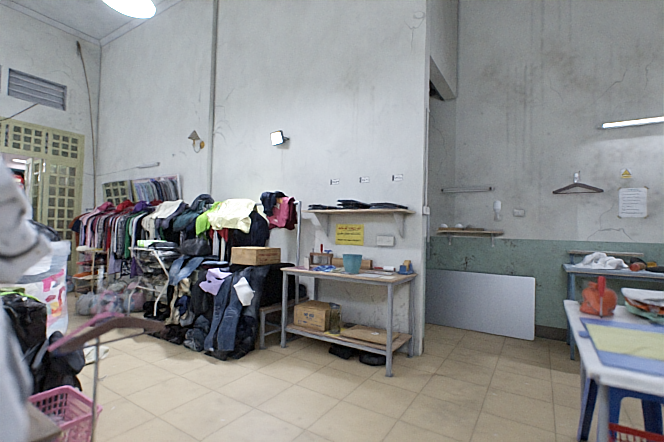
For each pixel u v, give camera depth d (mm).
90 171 6582
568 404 2239
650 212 3259
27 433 1070
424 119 3127
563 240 3625
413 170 3143
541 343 3506
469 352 3180
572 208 3593
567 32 3677
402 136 3215
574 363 2973
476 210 4109
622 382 954
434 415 2059
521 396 2333
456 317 4028
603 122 3479
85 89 6499
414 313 3086
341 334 2922
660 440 1401
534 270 3759
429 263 4395
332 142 3646
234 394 2254
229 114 4572
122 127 6151
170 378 2466
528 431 1917
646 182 3283
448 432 1886
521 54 3910
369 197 3380
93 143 6518
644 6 3340
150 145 5616
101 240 5415
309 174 3798
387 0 3355
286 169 3985
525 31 3897
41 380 1892
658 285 3209
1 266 830
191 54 5093
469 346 3351
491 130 4052
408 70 3207
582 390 1904
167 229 4454
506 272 3908
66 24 6142
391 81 3298
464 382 2531
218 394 2248
